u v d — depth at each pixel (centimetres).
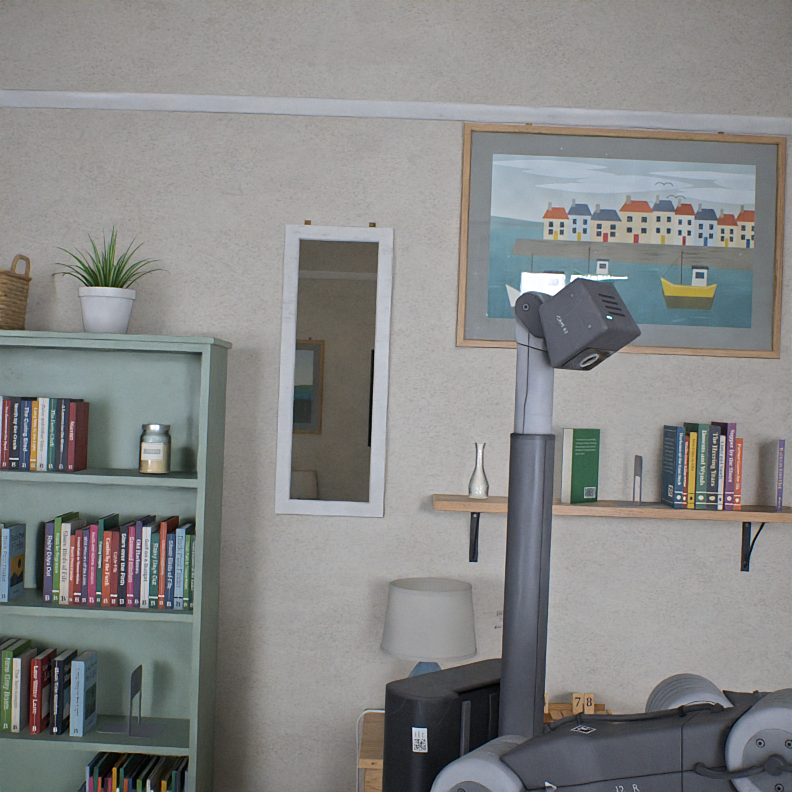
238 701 301.4
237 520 301.6
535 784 98.2
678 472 283.4
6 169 302.2
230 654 301.5
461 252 299.2
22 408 279.9
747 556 297.6
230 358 301.7
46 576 278.3
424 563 301.3
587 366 124.0
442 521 301.3
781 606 300.7
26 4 302.3
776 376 300.9
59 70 302.2
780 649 300.7
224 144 301.9
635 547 301.0
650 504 290.8
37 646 297.8
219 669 301.5
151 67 302.0
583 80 301.4
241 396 301.7
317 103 299.4
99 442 297.8
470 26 301.6
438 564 301.2
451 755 123.8
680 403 301.0
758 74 301.1
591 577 301.0
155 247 301.9
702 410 301.0
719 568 300.8
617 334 118.7
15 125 302.2
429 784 121.9
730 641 300.7
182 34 302.0
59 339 272.9
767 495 300.8
